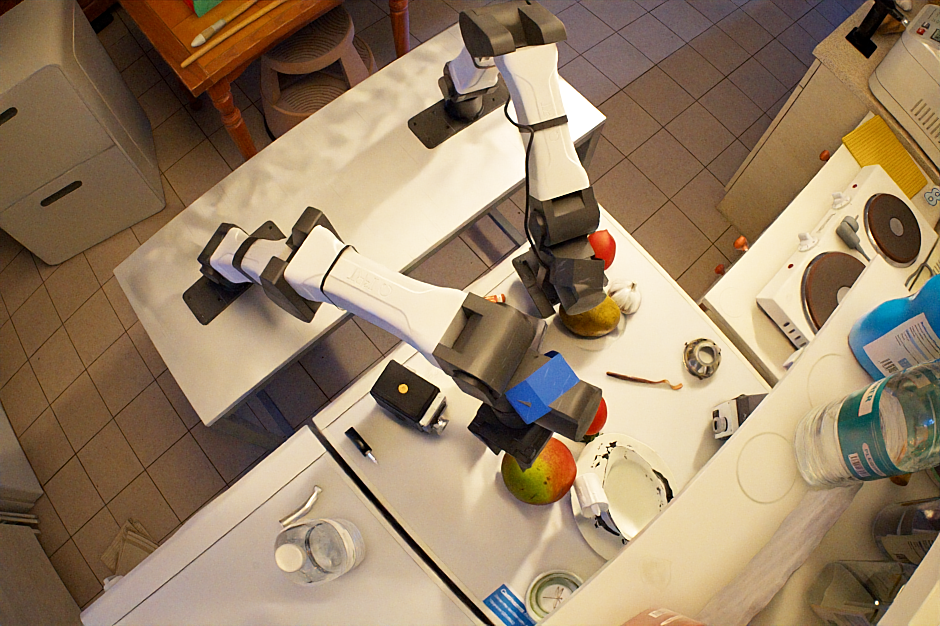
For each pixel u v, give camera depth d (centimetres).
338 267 63.1
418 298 60.4
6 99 120.5
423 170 110.2
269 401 172.4
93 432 179.8
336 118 113.2
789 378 56.5
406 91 115.3
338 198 108.3
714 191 211.1
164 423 182.2
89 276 195.8
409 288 61.2
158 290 102.5
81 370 185.8
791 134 156.1
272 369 99.2
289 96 191.6
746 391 103.8
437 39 119.3
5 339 187.5
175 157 210.1
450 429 101.0
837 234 106.6
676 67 227.2
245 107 216.7
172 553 92.7
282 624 90.2
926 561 15.1
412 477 98.6
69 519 170.2
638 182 210.9
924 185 118.1
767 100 224.9
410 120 112.1
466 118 111.5
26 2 128.1
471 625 91.5
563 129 74.6
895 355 50.8
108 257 198.1
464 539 95.8
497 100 113.9
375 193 108.7
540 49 70.4
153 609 89.3
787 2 244.6
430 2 233.2
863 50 128.7
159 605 89.6
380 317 61.0
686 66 227.6
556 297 94.1
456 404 102.2
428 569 94.1
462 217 107.7
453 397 102.6
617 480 96.2
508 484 89.1
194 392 97.5
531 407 60.5
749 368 105.0
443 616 91.9
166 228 106.0
